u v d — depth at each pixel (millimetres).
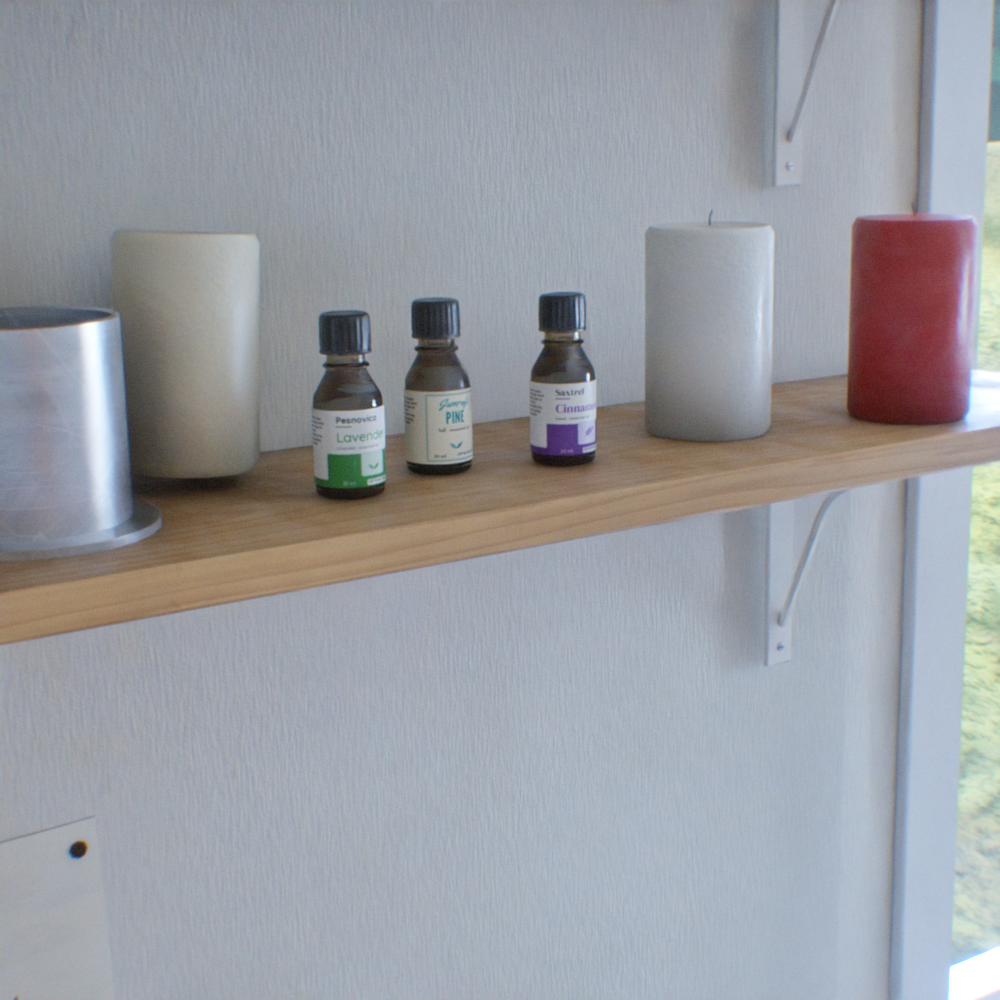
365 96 890
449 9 909
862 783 1200
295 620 921
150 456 768
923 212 1124
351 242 901
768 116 1045
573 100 963
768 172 1053
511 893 1039
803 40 1032
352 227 899
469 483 795
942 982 1270
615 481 793
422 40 903
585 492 771
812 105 1064
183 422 764
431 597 968
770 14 1032
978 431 905
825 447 864
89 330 678
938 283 903
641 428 926
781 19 1020
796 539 1122
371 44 887
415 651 969
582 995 1086
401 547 714
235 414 775
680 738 1095
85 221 819
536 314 975
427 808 993
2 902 854
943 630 1202
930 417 919
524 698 1018
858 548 1156
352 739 955
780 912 1176
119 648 867
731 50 1020
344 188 893
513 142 946
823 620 1149
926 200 1121
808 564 1132
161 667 882
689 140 1015
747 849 1147
